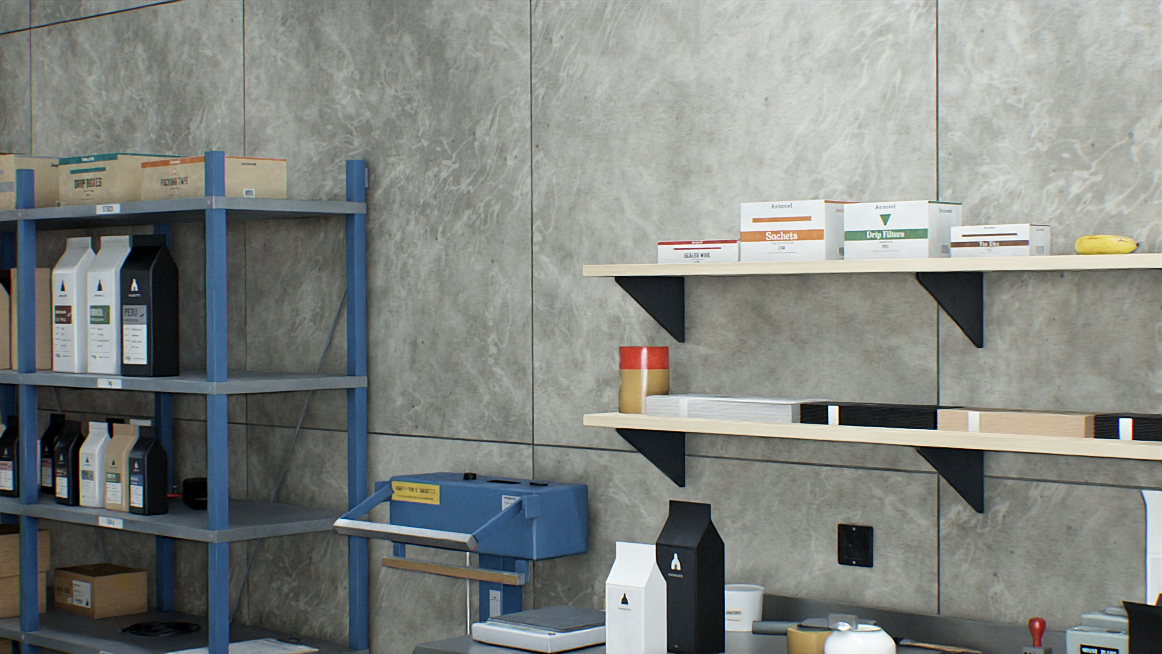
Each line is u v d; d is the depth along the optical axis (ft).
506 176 15.145
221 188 15.192
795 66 13.157
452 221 15.589
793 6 13.162
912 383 12.529
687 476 13.881
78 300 16.925
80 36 19.414
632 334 14.236
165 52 18.378
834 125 12.936
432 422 15.790
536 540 14.049
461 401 15.542
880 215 11.961
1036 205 11.879
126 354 16.359
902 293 12.574
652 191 14.080
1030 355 11.922
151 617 17.945
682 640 12.095
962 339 12.261
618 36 14.295
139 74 18.689
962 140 12.242
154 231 18.246
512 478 14.942
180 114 18.219
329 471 16.731
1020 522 11.986
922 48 12.442
